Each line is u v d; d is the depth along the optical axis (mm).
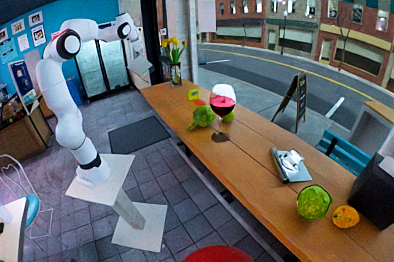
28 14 1687
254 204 393
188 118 785
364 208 275
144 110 2941
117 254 924
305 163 497
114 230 1097
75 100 3370
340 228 277
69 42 364
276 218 349
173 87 1194
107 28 660
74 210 1198
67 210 1181
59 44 341
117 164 793
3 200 1011
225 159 544
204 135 663
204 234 1107
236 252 490
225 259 467
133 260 901
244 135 653
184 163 1779
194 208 1312
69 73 3333
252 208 396
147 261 909
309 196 301
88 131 2426
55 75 384
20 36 1836
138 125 2486
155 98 1027
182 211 1289
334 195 368
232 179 471
